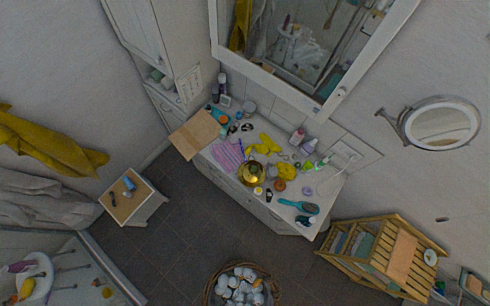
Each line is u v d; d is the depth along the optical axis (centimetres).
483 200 61.7
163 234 165.2
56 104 84.3
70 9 65.4
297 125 109.0
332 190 106.5
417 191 84.4
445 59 44.0
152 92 122.3
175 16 66.0
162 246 160.9
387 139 76.7
